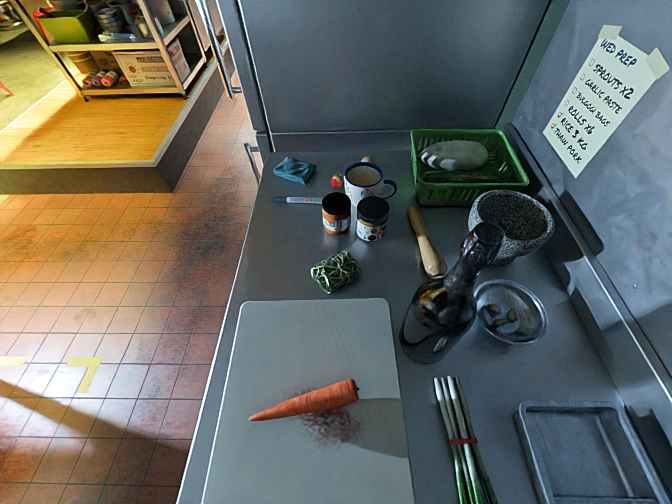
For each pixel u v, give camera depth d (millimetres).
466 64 741
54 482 1124
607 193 503
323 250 653
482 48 712
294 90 800
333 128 890
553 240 609
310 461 413
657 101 421
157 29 2007
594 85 527
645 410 423
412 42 704
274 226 701
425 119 862
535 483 396
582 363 494
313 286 599
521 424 425
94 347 1436
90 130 2146
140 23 2032
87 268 1722
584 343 514
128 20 2260
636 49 451
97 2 2249
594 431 434
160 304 1566
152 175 1972
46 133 2140
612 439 420
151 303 1571
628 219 466
